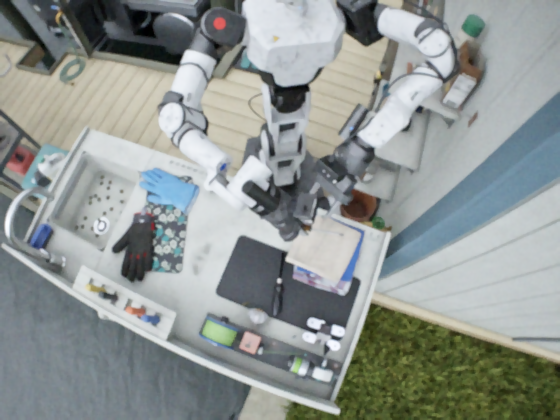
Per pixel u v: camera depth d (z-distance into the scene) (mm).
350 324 1033
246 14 810
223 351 1005
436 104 935
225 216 1145
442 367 1903
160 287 1067
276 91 1090
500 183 567
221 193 768
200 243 1115
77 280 944
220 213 1149
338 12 818
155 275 1080
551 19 502
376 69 2490
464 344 1940
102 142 1244
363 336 1972
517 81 584
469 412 1758
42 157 1528
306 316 1040
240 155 2229
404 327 1965
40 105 2421
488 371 1852
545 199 559
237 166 2203
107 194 1344
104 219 1307
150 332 901
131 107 2370
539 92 488
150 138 2277
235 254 1102
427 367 1890
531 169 488
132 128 2308
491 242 828
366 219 1940
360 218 1889
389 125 739
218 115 2333
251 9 799
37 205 2070
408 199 1298
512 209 655
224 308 1049
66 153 1826
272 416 1840
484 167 639
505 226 723
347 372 1904
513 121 573
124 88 2438
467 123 856
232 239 1120
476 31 820
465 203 692
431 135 1235
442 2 1589
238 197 761
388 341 1987
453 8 1361
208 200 1164
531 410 1775
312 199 806
